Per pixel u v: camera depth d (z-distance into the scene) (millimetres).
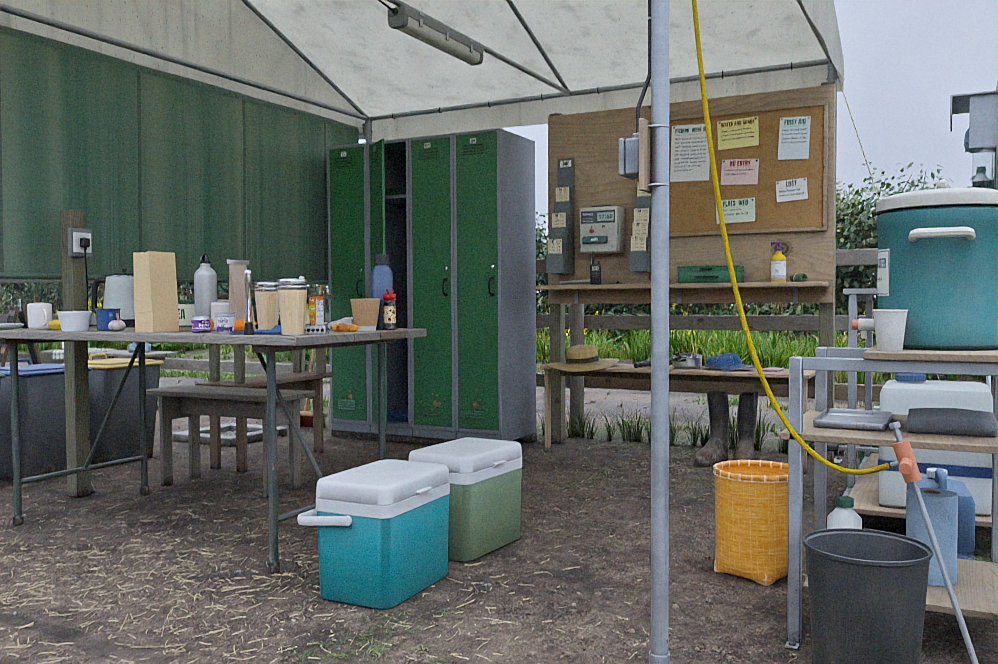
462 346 4874
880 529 3147
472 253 4823
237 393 3781
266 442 3687
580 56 4716
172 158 4346
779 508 2538
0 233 3574
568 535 3090
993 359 1879
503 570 2695
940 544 2103
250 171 4828
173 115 4345
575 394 5286
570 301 4950
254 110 4846
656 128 1832
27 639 2165
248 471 4279
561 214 4843
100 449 4440
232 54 4713
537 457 4612
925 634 2165
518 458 3022
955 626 2217
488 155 4754
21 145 3645
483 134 4764
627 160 1843
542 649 2084
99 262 3992
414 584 2467
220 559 2826
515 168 4888
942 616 2287
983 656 2031
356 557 2378
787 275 4390
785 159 4363
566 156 4929
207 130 4544
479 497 2813
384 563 2347
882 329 2008
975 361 1895
